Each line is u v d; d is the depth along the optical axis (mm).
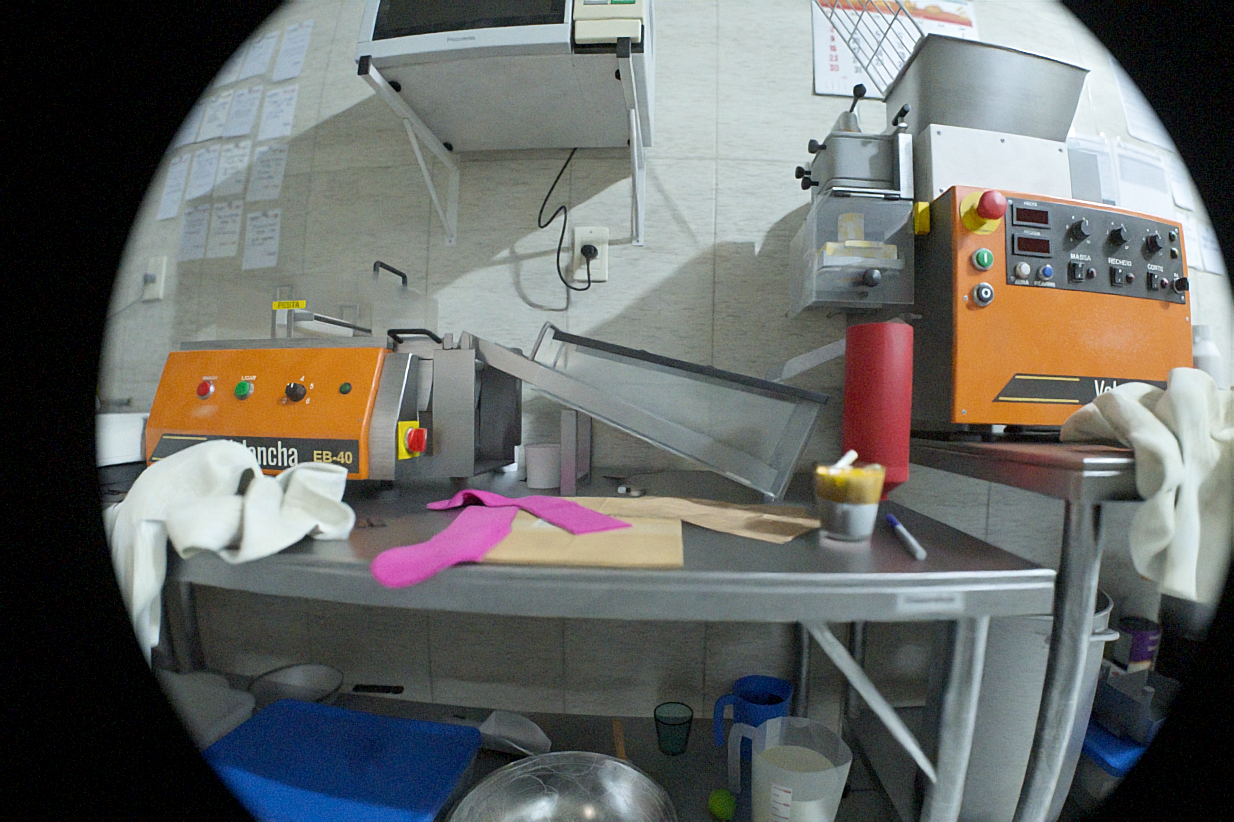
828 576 407
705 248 1100
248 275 1110
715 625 1128
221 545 387
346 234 1105
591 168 1096
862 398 574
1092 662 627
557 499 674
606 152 1095
